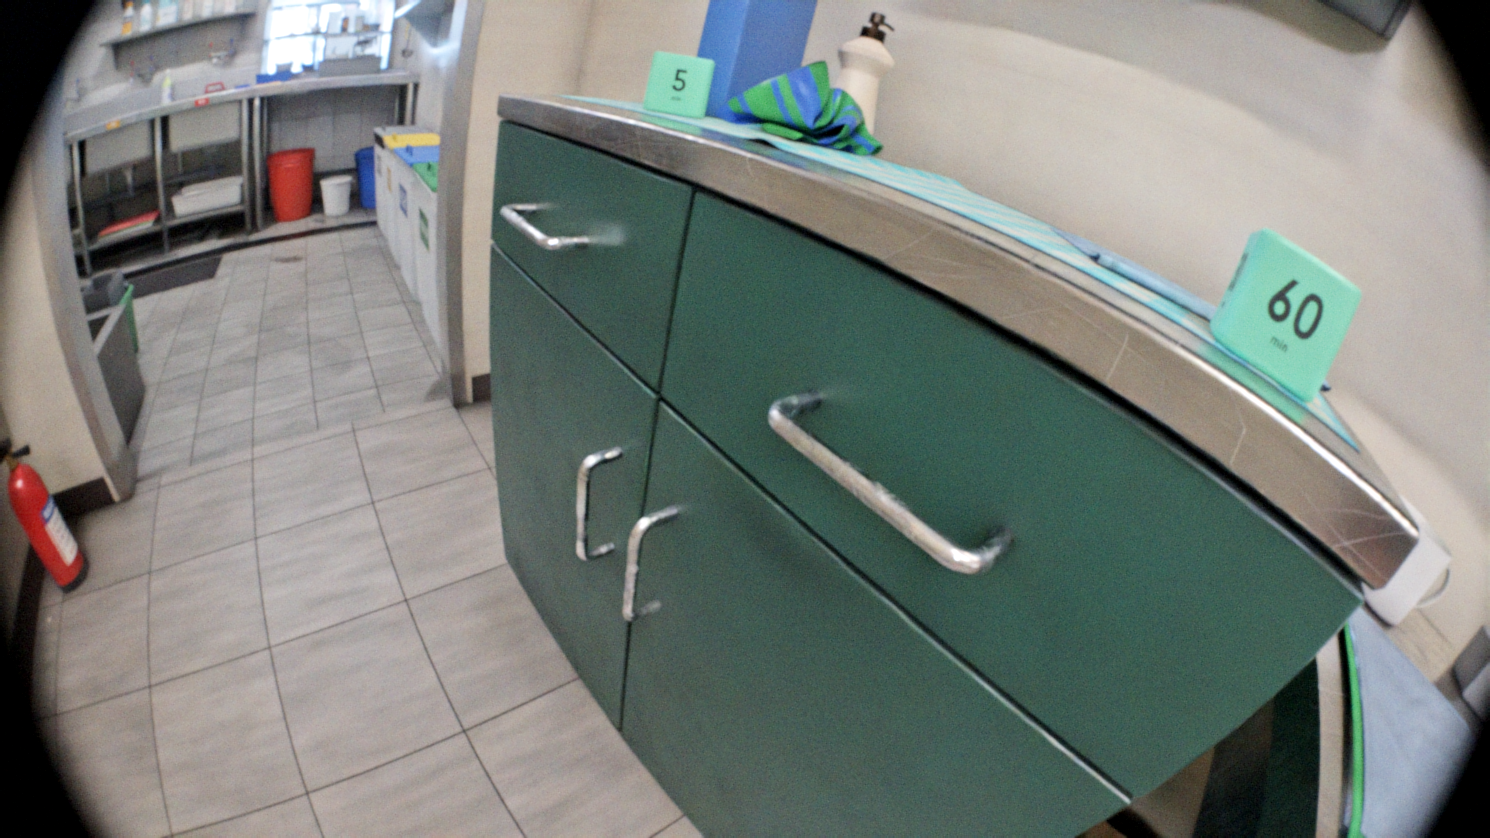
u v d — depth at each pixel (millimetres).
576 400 506
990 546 207
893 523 218
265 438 1061
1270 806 138
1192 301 251
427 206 1359
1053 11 425
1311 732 146
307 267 1909
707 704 467
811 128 450
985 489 225
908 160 614
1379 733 124
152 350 1148
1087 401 184
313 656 701
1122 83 405
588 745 757
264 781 487
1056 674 213
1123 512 181
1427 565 185
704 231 318
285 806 475
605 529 527
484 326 1331
